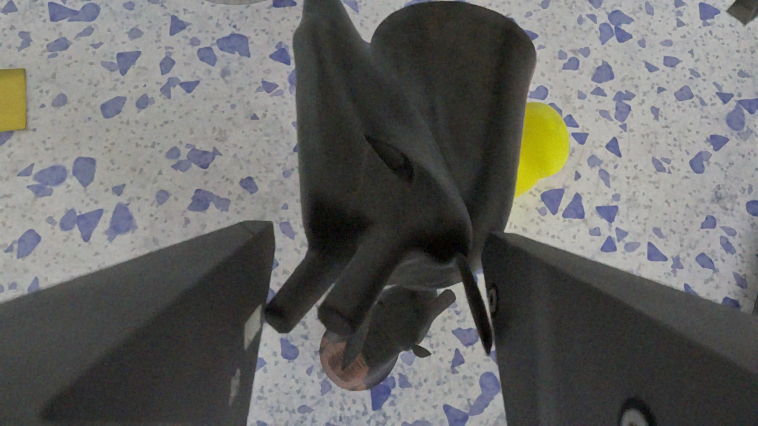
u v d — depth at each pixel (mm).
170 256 79
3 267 373
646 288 76
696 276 430
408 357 388
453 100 160
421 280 143
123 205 394
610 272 86
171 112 417
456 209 130
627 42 484
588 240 428
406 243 121
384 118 131
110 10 435
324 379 377
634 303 66
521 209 429
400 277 142
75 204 390
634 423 61
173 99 420
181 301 59
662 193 447
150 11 439
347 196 120
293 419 368
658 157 456
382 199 121
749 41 500
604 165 448
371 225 119
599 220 434
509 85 166
